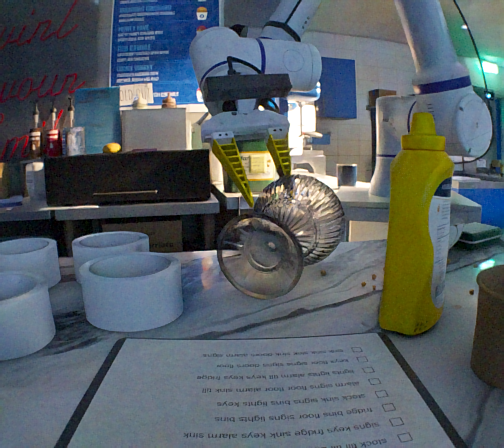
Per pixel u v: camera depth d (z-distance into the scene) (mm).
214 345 298
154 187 1348
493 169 3157
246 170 1382
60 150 1763
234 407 218
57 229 1356
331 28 4294
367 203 939
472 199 2177
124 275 405
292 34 787
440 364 253
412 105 921
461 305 355
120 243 518
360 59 4585
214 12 1889
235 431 195
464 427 177
